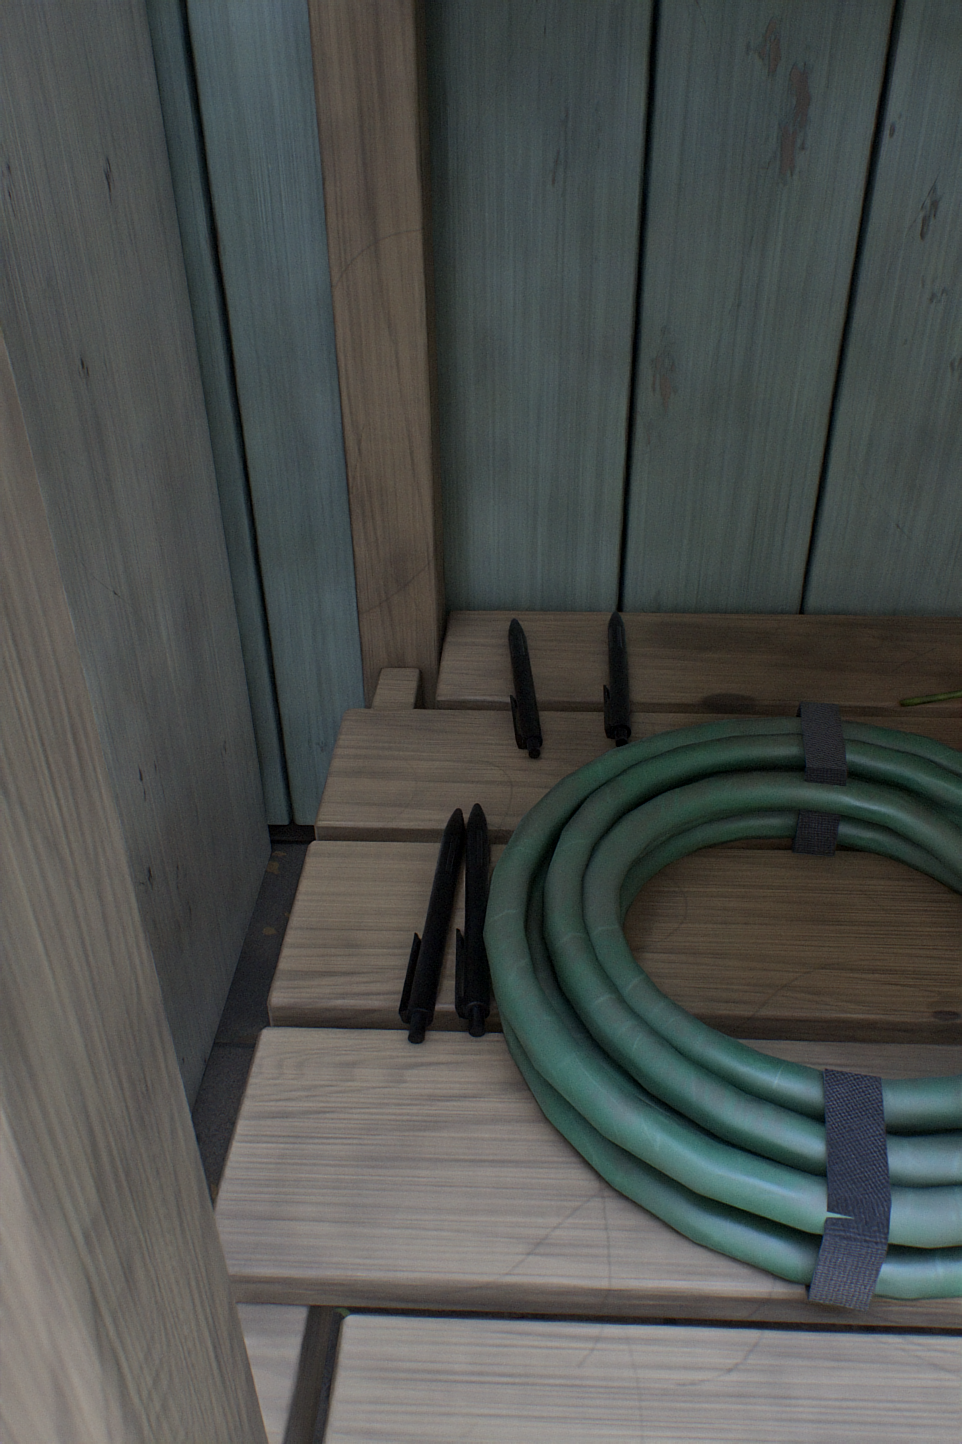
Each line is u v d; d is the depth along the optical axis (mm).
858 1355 356
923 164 615
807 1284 373
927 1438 337
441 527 719
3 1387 173
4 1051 135
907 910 517
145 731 601
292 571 765
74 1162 157
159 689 622
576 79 599
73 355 501
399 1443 337
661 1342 360
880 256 642
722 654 701
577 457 713
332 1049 456
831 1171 353
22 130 449
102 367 534
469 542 748
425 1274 380
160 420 617
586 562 752
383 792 592
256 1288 385
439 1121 428
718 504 726
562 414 698
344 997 478
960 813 519
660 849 530
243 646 799
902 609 763
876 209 629
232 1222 395
